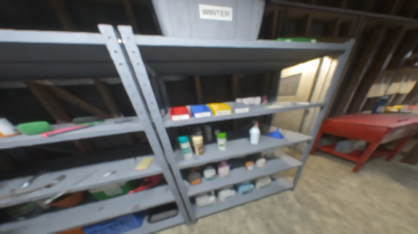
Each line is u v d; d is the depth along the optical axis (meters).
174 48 0.424
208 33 0.423
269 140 0.805
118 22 0.683
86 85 0.770
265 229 0.777
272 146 0.709
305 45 0.476
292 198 0.987
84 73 0.623
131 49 0.336
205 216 0.897
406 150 1.292
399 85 1.557
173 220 0.826
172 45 0.362
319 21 0.977
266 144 0.745
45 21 0.611
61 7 0.564
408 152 1.264
